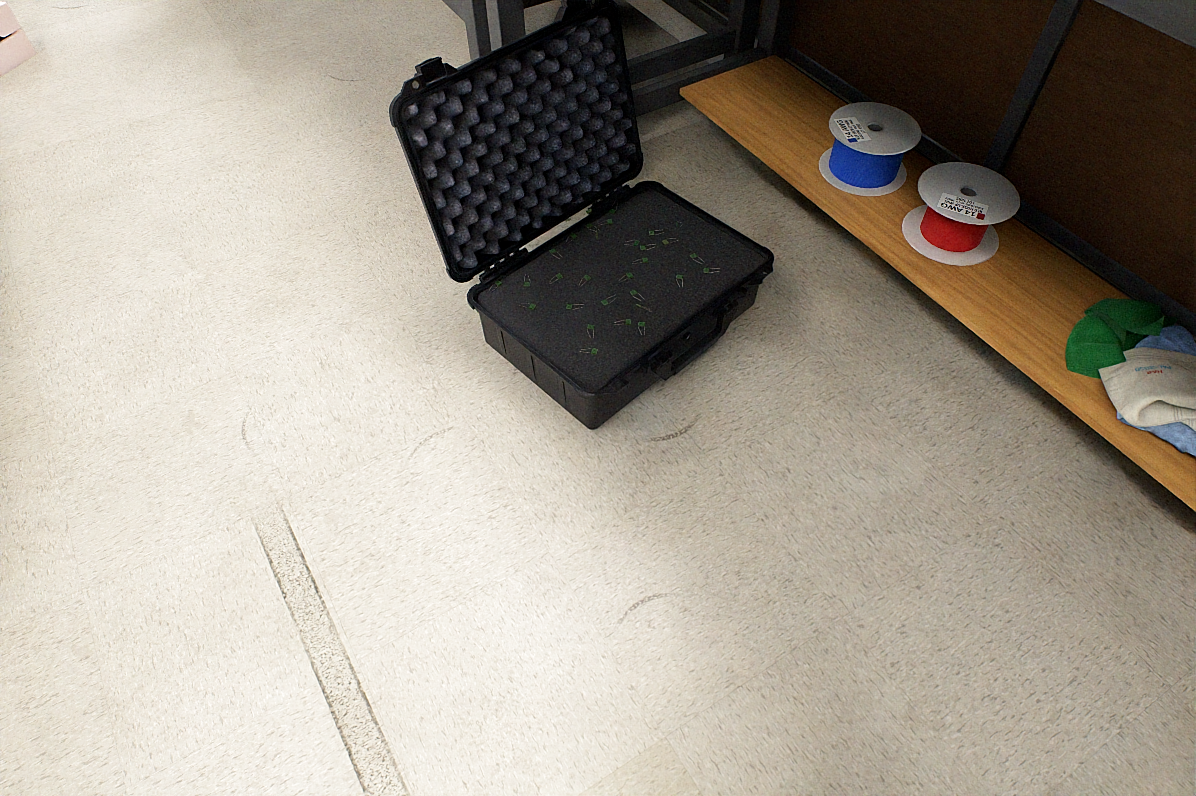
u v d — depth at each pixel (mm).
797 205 1672
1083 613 1111
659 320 1301
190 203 1687
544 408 1341
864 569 1154
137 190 1716
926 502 1223
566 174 1413
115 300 1507
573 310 1317
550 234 1618
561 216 1428
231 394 1363
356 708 1036
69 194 1708
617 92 1421
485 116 1261
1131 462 1267
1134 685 1049
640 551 1174
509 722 1023
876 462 1269
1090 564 1157
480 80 1228
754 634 1094
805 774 983
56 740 1013
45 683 1058
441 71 1162
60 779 984
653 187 1518
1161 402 1091
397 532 1196
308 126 1863
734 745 1005
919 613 1112
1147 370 1123
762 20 1722
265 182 1731
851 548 1175
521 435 1307
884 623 1103
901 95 1635
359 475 1260
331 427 1319
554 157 1396
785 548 1175
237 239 1614
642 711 1031
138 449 1293
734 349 1421
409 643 1090
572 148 1385
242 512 1219
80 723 1026
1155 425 1082
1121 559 1162
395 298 1506
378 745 1007
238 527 1203
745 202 1679
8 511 1222
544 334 1283
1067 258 1332
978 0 1401
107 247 1601
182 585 1144
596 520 1207
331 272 1552
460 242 1309
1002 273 1310
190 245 1603
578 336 1280
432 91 1162
